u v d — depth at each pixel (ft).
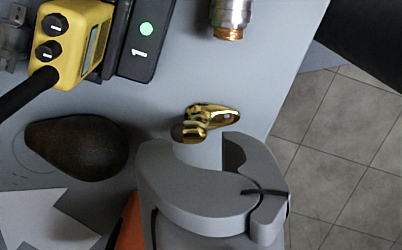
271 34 1.171
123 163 1.151
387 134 4.567
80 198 1.413
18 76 1.219
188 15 1.146
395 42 1.811
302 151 4.652
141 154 0.755
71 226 1.460
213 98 1.256
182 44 1.182
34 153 1.334
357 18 2.290
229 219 0.537
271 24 1.159
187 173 0.656
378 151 4.661
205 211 0.551
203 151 1.336
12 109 0.606
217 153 1.340
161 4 1.057
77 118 1.164
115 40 1.022
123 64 1.126
